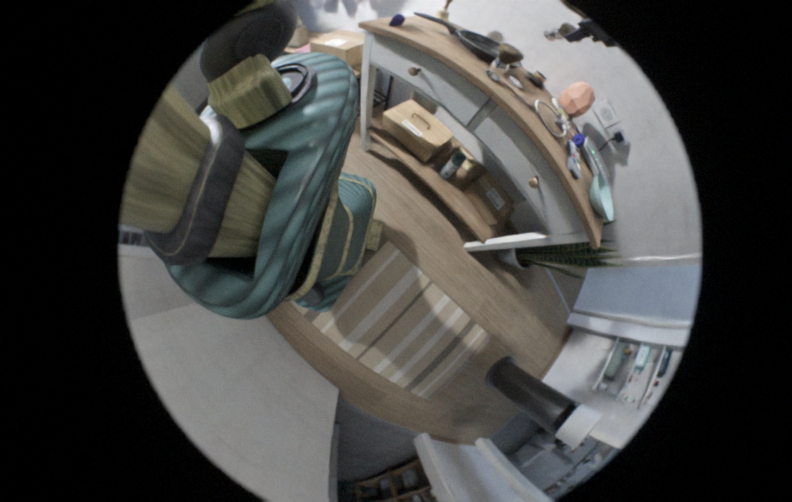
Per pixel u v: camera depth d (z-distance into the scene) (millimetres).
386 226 998
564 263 641
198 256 65
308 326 870
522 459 856
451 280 1065
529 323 1204
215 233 76
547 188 371
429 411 989
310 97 142
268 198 146
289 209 141
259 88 80
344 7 275
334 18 371
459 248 1086
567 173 289
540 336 1238
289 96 121
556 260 694
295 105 138
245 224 117
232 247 110
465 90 314
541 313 1241
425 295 1021
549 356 1279
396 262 996
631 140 182
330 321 898
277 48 59
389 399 937
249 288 128
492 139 390
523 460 825
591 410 297
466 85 299
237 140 73
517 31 196
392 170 1022
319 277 279
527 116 273
